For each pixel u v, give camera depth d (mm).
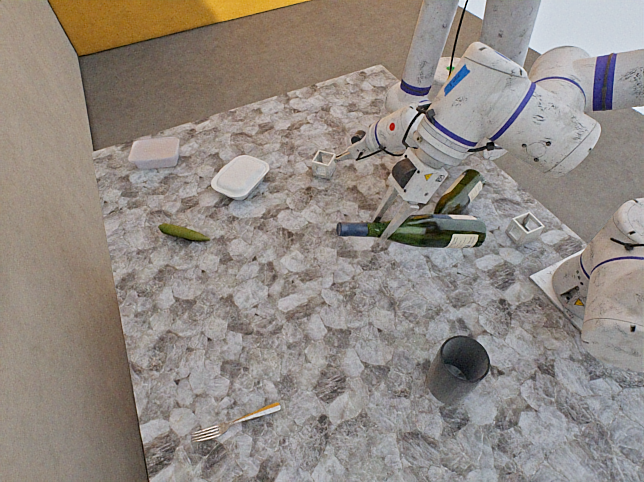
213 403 919
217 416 902
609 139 2698
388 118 1026
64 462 1085
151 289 1118
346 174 1372
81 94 3202
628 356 754
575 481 796
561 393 900
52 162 1923
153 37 3890
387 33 3762
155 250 1203
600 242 883
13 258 1240
